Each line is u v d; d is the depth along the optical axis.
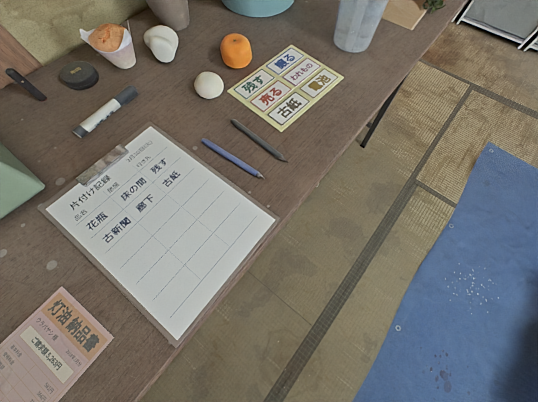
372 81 0.483
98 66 0.481
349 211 1.147
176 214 0.358
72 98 0.447
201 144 0.414
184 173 0.386
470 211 1.158
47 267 0.329
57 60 0.484
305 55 0.506
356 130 0.433
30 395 0.275
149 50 0.504
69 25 0.484
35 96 0.431
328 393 0.867
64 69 0.451
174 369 0.885
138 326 0.304
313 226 1.114
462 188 1.210
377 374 0.890
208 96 0.442
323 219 1.129
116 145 0.409
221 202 0.368
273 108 0.447
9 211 0.348
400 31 0.547
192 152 0.407
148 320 0.306
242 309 0.970
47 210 0.356
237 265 0.332
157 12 0.488
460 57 1.592
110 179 0.379
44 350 0.292
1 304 0.311
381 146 1.299
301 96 0.458
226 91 0.463
